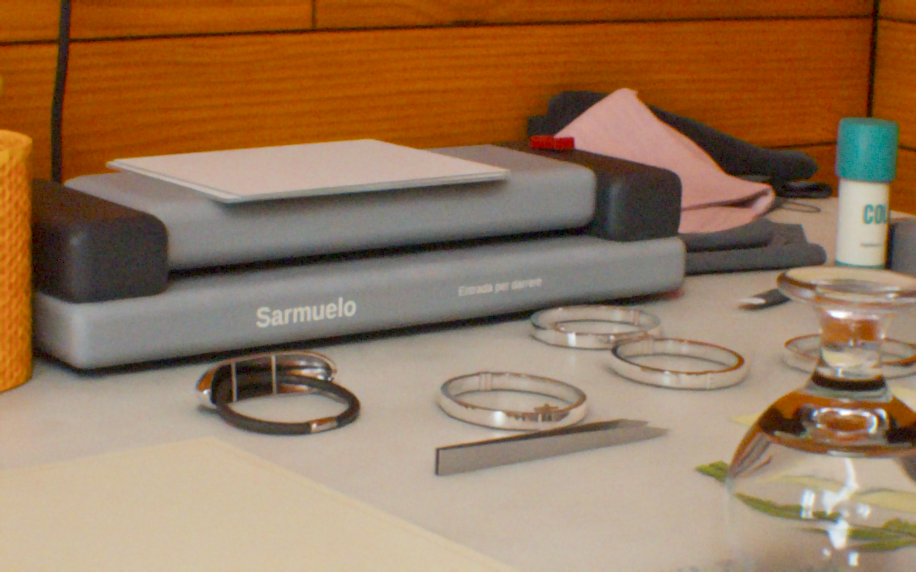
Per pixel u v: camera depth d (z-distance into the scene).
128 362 0.915
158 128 1.250
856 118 1.070
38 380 0.907
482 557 0.707
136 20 1.227
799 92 1.568
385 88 1.343
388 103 1.346
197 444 0.820
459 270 1.013
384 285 0.987
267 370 0.901
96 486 0.763
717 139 1.432
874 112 1.614
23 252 0.888
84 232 0.895
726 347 1.014
